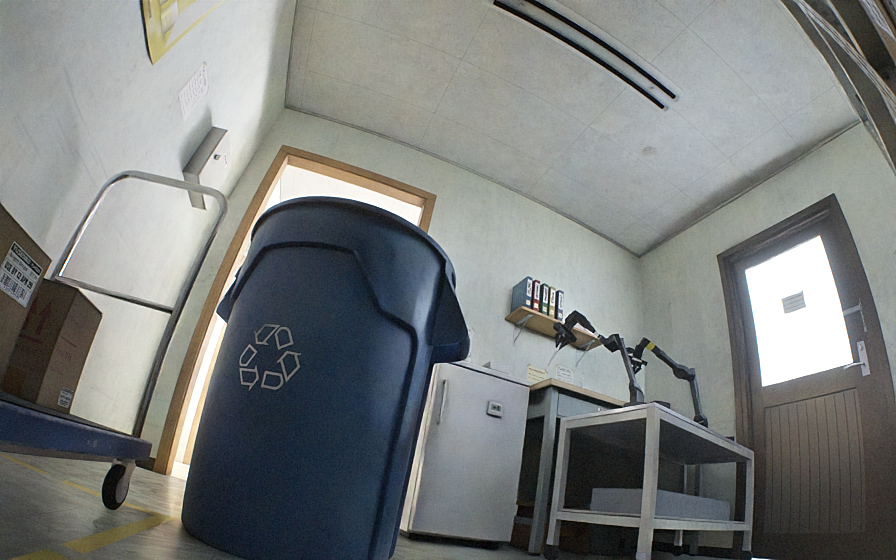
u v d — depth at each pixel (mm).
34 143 481
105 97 647
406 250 866
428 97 2122
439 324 962
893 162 624
